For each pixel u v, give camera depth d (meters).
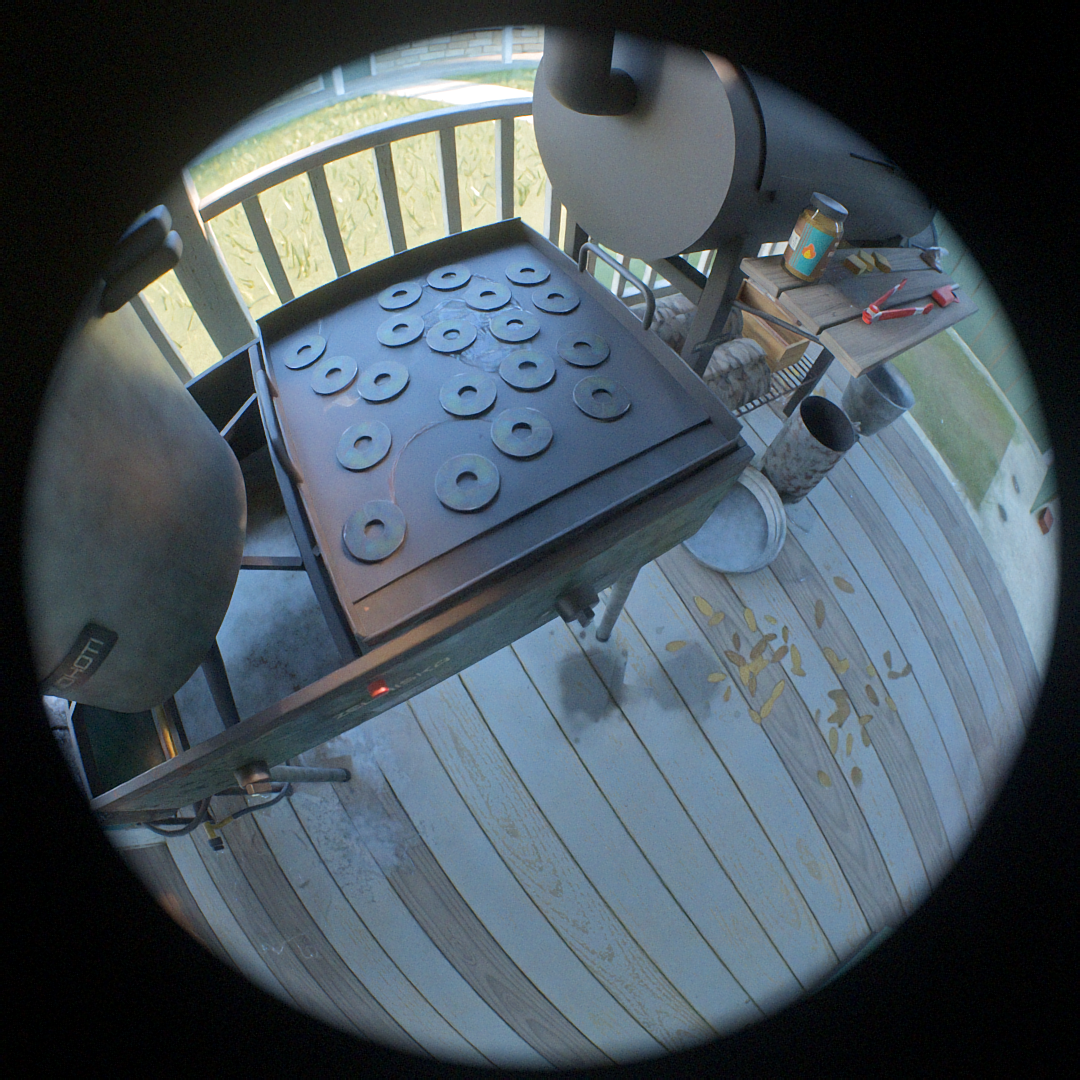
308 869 0.863
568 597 0.431
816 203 0.373
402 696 0.440
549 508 0.360
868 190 0.455
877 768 0.986
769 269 0.487
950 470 1.415
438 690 1.069
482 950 0.811
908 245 0.764
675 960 0.797
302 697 0.300
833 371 1.549
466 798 0.974
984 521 1.332
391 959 0.782
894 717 1.043
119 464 0.178
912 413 1.515
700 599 1.174
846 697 1.072
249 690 0.460
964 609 1.177
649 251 0.583
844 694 1.076
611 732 1.045
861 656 1.118
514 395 0.397
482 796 0.977
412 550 0.341
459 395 0.396
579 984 0.772
